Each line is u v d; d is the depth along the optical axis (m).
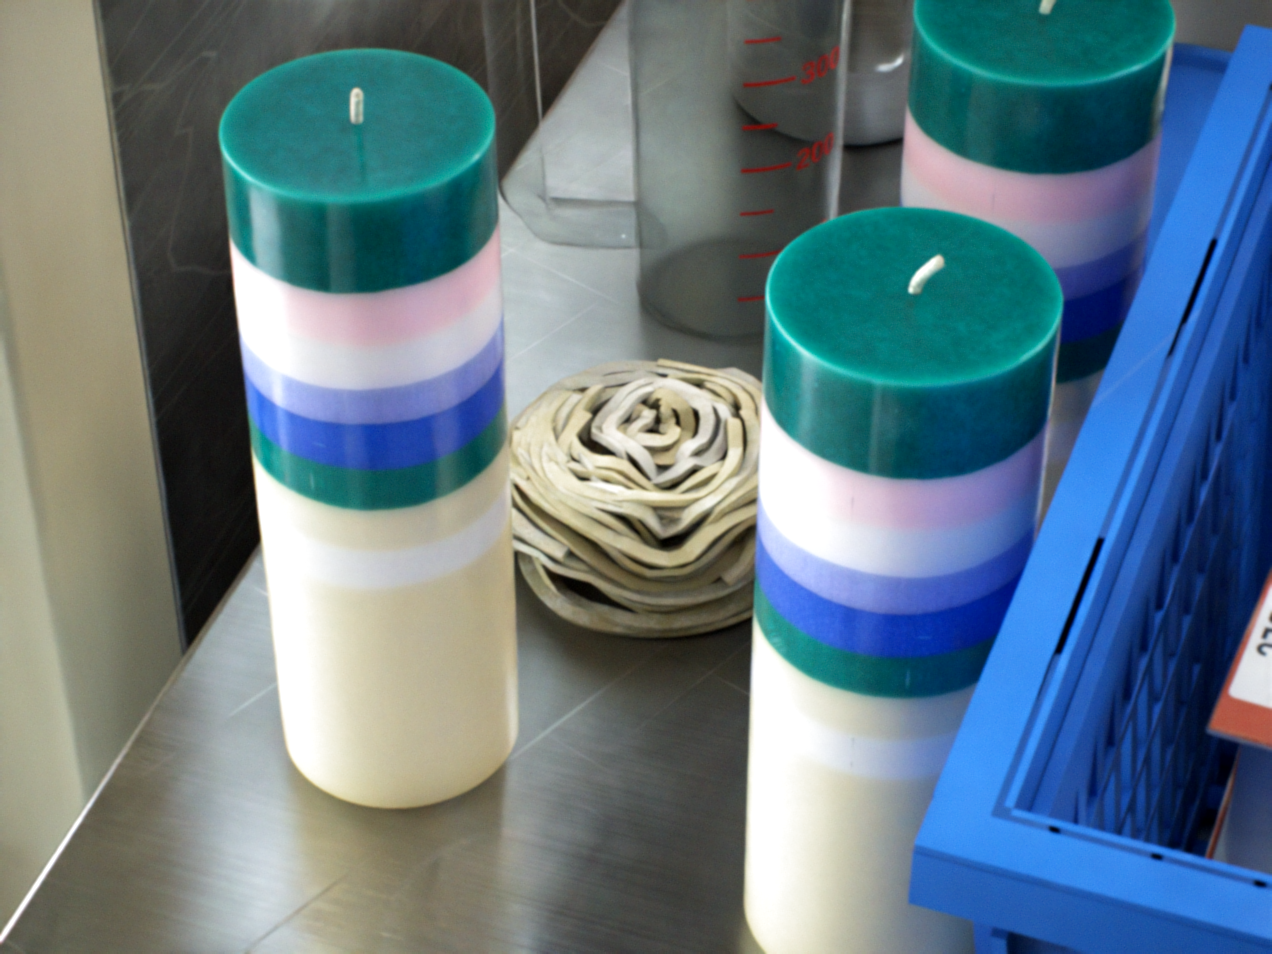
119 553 0.920
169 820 0.804
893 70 1.020
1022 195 0.735
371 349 0.704
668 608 0.852
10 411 0.839
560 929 0.775
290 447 0.732
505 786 0.813
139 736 0.828
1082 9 0.738
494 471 0.754
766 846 0.745
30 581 0.883
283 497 0.746
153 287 0.901
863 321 0.644
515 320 0.968
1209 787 0.804
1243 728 0.604
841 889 0.733
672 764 0.820
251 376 0.731
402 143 0.694
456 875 0.789
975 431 0.639
